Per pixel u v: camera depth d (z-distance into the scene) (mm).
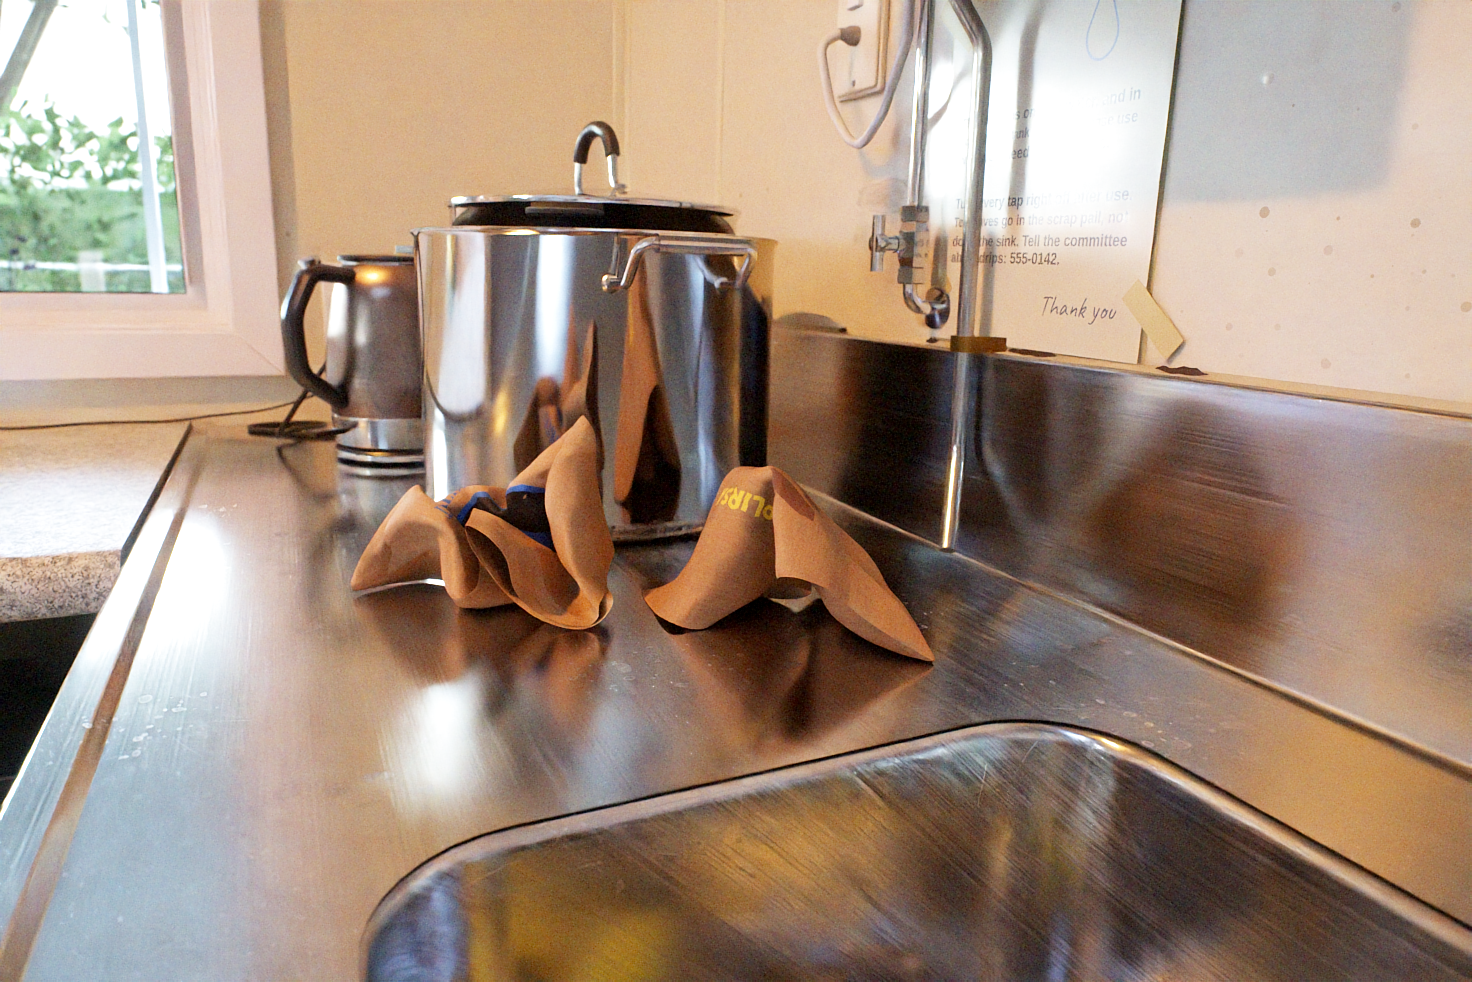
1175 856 425
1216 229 536
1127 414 588
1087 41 605
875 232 723
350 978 285
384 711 458
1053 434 647
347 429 1025
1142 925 443
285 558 692
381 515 819
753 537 575
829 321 922
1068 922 474
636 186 1379
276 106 1204
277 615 579
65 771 386
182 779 392
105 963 287
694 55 1163
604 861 383
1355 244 467
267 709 456
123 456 987
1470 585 420
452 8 1268
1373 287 460
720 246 658
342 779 396
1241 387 516
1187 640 559
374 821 367
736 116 1071
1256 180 512
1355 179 464
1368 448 456
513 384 708
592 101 1373
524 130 1341
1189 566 555
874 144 832
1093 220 612
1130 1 573
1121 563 601
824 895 435
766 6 990
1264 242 510
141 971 285
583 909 382
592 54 1359
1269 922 385
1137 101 574
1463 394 428
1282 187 499
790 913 428
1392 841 370
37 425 1157
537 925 375
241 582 637
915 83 715
